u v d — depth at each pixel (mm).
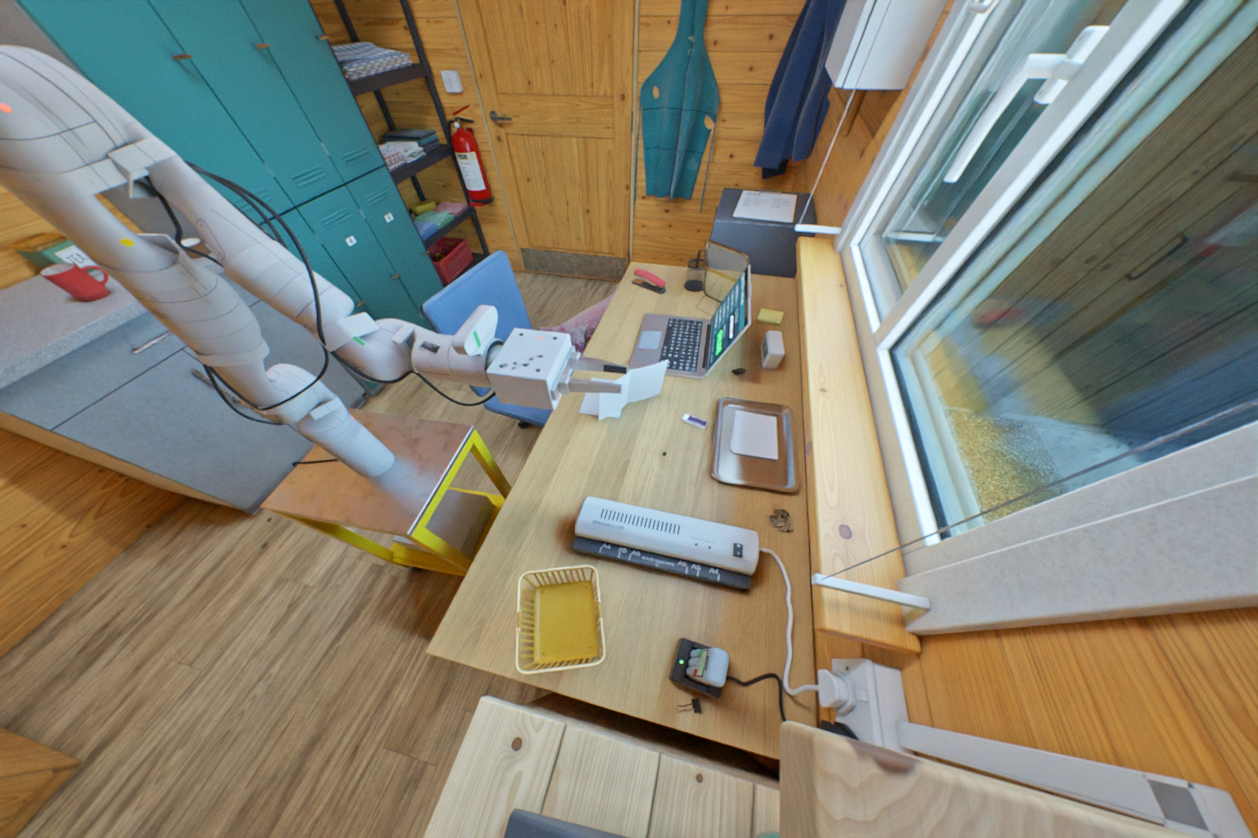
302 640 1288
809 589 689
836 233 1056
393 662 1242
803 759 84
